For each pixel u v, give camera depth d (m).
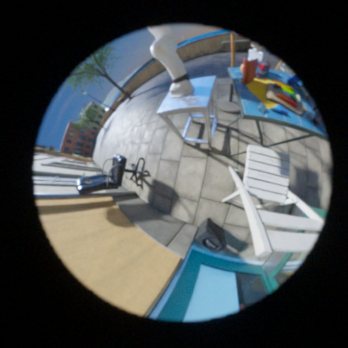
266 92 0.143
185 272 0.467
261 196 0.321
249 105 0.188
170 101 0.464
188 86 0.353
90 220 0.399
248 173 0.374
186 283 0.338
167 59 0.160
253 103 0.179
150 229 0.647
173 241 0.559
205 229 0.590
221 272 0.466
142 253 0.368
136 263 0.272
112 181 0.942
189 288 0.286
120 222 0.601
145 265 0.281
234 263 0.533
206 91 0.345
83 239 0.209
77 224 0.266
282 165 0.269
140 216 0.816
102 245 0.271
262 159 0.339
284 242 0.059
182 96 0.414
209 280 0.382
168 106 0.461
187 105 0.389
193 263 0.596
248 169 0.376
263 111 0.159
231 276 0.382
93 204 0.626
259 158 0.348
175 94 0.433
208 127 0.534
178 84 0.335
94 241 0.257
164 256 0.396
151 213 0.967
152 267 0.281
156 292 0.130
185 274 0.442
